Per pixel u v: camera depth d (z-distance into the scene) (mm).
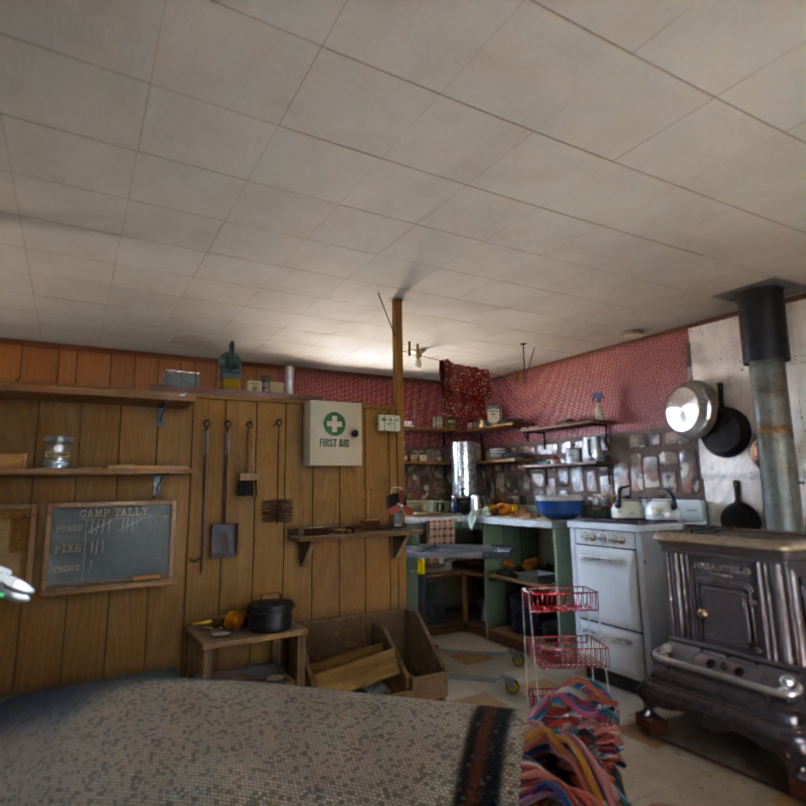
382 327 3593
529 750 382
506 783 365
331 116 1566
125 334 3691
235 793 386
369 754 398
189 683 510
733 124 1641
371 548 2777
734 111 1585
